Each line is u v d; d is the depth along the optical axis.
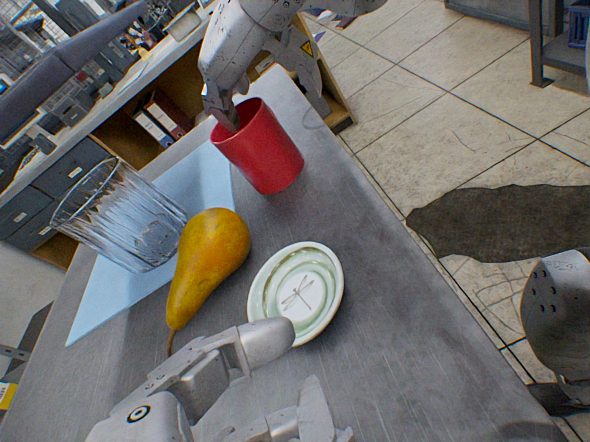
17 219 1.848
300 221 0.349
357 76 2.351
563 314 0.351
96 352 0.412
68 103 1.771
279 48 0.283
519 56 1.576
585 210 1.016
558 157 1.163
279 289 0.294
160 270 0.441
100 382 0.370
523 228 1.085
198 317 0.345
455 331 0.204
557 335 0.379
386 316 0.234
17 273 1.926
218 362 0.159
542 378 0.832
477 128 1.448
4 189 1.827
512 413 0.167
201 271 0.311
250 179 0.396
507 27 1.759
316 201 0.355
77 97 1.815
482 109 1.500
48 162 1.679
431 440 0.178
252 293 0.291
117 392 0.344
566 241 0.993
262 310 0.284
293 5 0.225
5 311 1.759
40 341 0.520
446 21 2.139
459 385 0.186
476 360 0.189
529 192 1.148
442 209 1.299
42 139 1.624
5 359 1.638
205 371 0.150
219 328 0.319
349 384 0.219
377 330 0.231
